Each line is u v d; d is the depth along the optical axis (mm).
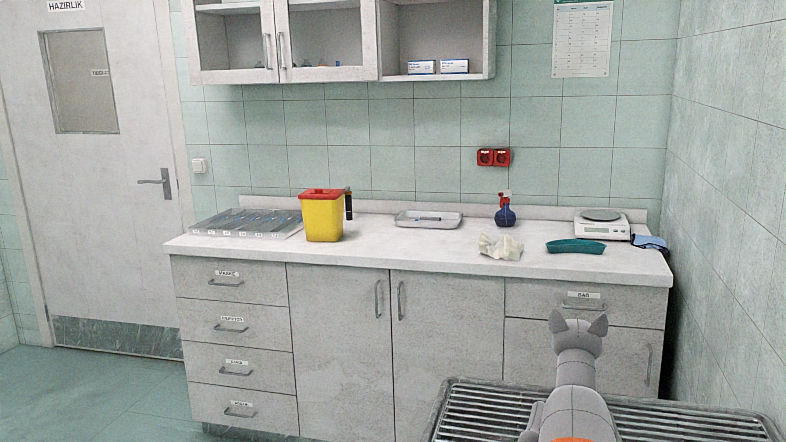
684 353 1771
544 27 2205
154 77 2728
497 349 1984
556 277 1831
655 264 1832
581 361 979
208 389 2380
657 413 1094
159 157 2837
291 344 2210
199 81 2320
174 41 2638
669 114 2168
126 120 2832
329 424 2261
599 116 2235
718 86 1529
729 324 1349
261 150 2665
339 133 2541
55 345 3370
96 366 3136
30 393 2889
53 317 3313
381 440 2214
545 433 861
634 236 2099
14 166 3080
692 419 1080
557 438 827
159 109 2766
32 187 3104
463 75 2056
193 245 2181
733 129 1384
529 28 2220
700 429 1117
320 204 2120
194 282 2256
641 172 2248
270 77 2234
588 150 2279
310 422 2283
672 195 2052
